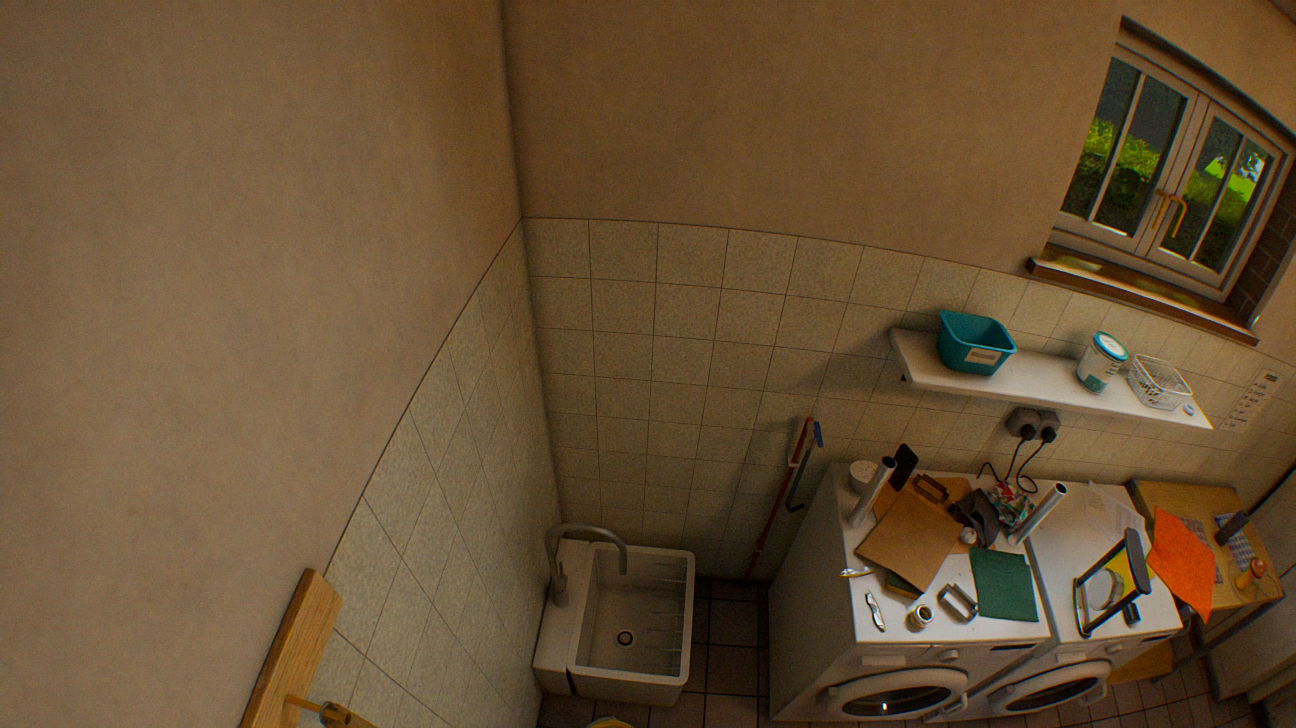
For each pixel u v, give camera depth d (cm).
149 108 22.0
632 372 137.3
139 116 21.5
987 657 113.4
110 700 22.4
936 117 78.5
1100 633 100.1
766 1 70.1
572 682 175.6
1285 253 66.0
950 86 73.4
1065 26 57.1
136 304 25.2
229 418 35.8
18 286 16.2
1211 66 46.9
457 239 77.6
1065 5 54.2
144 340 26.4
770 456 154.0
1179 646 160.8
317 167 41.8
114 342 23.9
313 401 47.4
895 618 110.9
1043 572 115.2
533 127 93.3
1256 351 87.4
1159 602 102.4
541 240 112.1
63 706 18.4
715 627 197.1
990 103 73.3
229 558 36.2
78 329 20.9
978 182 85.5
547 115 91.2
